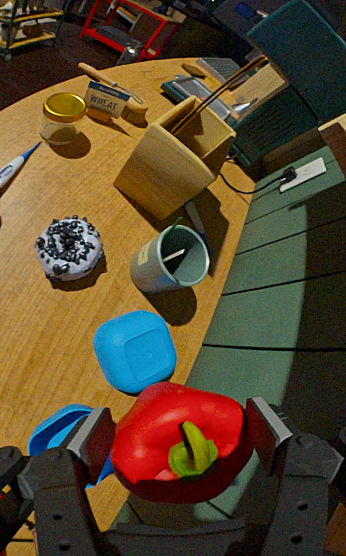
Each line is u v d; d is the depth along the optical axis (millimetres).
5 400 169
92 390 229
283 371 191
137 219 307
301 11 107
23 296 206
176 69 489
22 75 943
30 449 142
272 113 346
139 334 231
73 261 215
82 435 65
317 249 242
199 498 74
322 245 238
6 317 191
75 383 220
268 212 396
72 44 1242
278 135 386
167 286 239
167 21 1055
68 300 236
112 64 1499
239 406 96
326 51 159
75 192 260
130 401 252
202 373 284
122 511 188
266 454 60
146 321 243
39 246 200
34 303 212
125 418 100
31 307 210
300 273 248
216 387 248
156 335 242
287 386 176
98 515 176
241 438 89
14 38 712
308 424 134
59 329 223
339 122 168
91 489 188
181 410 84
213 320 341
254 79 566
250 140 432
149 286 262
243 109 606
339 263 202
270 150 430
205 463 62
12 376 181
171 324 308
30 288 212
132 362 220
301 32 150
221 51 3045
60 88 259
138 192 290
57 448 54
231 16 2071
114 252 279
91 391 228
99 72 286
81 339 236
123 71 354
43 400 194
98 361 239
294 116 326
